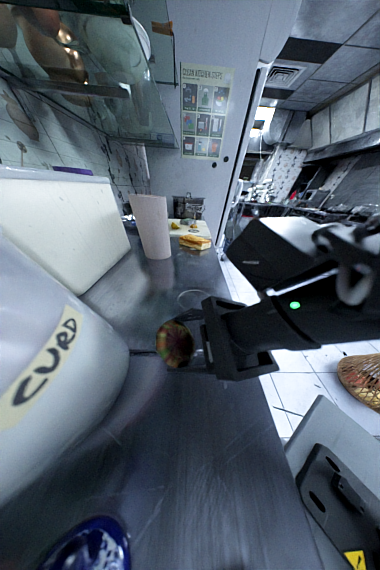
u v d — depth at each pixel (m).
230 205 1.294
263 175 3.498
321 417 0.203
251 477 0.126
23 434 0.068
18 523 0.104
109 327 0.187
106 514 0.109
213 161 1.032
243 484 0.123
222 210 1.333
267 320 0.096
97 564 0.086
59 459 0.111
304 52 1.433
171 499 0.115
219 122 0.875
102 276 0.383
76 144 0.601
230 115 0.852
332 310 0.070
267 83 1.856
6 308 0.106
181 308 0.299
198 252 0.569
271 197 3.409
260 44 0.671
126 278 0.382
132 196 0.325
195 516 0.110
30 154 0.437
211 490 0.120
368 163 2.450
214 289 0.363
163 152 0.992
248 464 0.132
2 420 0.056
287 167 3.272
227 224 1.900
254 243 0.095
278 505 0.116
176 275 0.410
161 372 0.194
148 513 0.110
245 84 0.762
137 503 0.113
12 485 0.078
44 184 0.213
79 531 0.099
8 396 0.056
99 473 0.124
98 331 0.136
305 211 2.720
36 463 0.086
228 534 0.105
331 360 0.963
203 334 0.138
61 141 0.534
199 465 0.130
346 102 1.977
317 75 1.685
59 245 0.246
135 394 0.172
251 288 1.633
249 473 0.128
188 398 0.171
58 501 0.112
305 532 0.107
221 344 0.111
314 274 0.083
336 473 0.156
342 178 2.869
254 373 0.106
